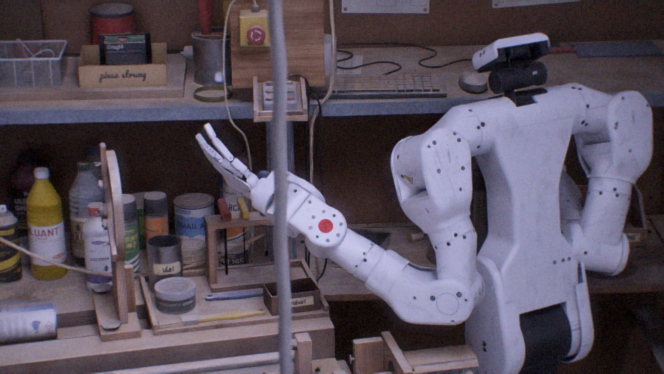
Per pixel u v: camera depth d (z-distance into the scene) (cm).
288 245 355.6
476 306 334.7
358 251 321.7
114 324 335.9
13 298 380.2
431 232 315.8
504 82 321.5
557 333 335.2
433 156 310.1
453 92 369.1
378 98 365.7
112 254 326.1
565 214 350.6
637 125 332.7
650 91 367.5
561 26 402.7
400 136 411.0
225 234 353.9
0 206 383.3
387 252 322.6
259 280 356.4
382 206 417.6
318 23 354.7
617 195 333.2
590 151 338.6
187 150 409.6
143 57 379.2
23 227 406.2
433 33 401.7
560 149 328.0
